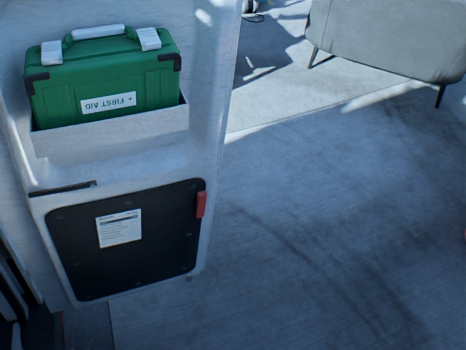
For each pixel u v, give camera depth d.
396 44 2.374
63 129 0.538
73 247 0.788
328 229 1.707
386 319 1.337
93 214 0.743
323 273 1.513
